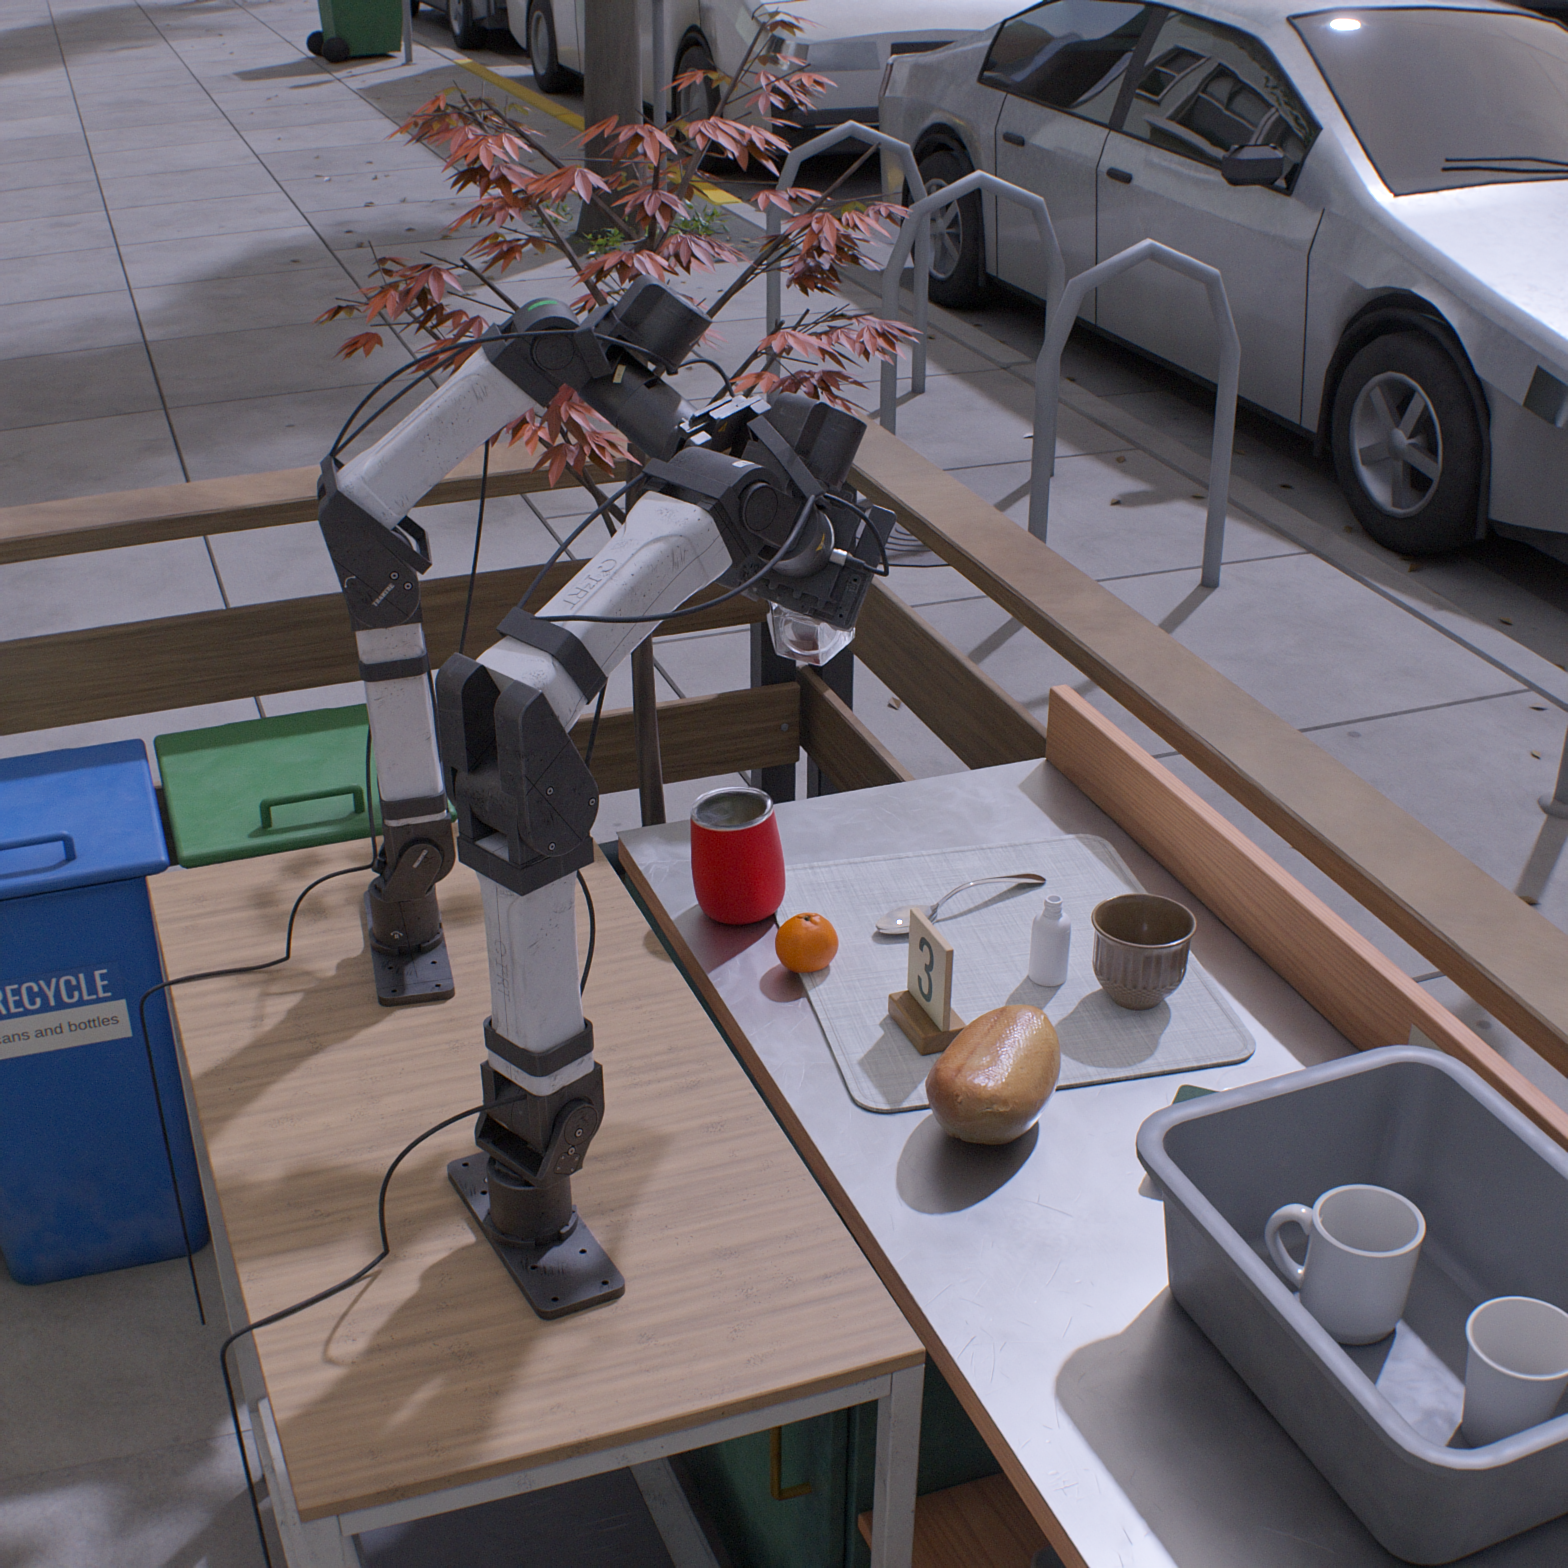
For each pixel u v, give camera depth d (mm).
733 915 1943
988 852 2083
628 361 1680
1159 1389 1398
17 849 2487
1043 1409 1382
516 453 2967
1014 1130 1615
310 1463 1313
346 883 2007
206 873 2023
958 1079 1604
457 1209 1559
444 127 2475
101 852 2482
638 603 1363
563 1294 1458
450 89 2530
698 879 1945
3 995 2488
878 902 1994
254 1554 2299
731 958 1911
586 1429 1349
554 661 1321
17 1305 2678
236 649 2904
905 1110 1698
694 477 1388
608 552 1372
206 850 2490
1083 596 2472
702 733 3243
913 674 2869
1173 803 2021
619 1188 1584
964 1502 1811
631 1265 1502
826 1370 1402
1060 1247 1539
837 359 2287
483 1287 1478
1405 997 1688
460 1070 1725
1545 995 1678
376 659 1736
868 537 1574
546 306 1655
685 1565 2120
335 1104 1679
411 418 1667
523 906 1378
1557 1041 1632
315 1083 1705
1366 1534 1269
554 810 1339
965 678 2702
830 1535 1826
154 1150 2679
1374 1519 1247
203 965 1869
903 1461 1469
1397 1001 1700
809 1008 1836
